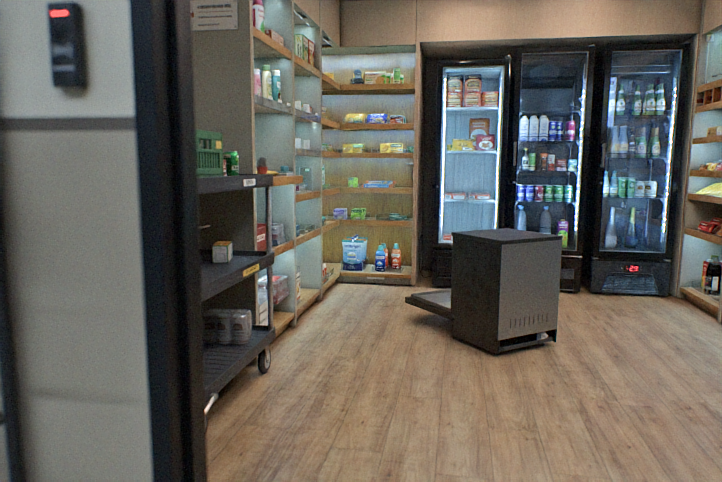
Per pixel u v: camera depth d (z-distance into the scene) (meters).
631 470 1.771
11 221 0.873
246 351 2.219
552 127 4.174
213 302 2.662
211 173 1.957
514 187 4.178
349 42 4.247
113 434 0.893
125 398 0.880
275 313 3.249
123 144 0.822
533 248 2.808
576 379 2.524
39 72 0.830
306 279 3.904
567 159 4.586
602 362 2.745
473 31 4.081
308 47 3.548
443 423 2.086
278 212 3.209
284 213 3.203
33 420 0.917
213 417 2.123
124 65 0.805
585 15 3.937
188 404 0.916
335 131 4.762
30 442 0.924
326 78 3.874
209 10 2.468
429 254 5.086
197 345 0.956
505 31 4.043
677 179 3.975
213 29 2.477
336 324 3.369
